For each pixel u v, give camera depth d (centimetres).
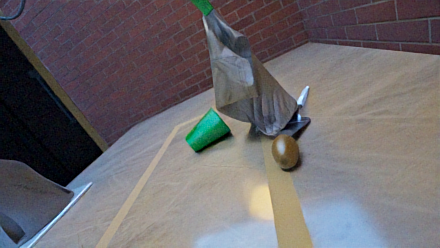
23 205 47.7
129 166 62.2
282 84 61.0
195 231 25.5
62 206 54.0
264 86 34.8
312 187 22.9
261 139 38.2
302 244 17.8
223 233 23.2
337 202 19.8
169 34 151.1
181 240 25.3
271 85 35.3
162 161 52.6
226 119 57.5
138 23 149.6
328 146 27.6
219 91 34.8
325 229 18.0
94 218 42.1
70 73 174.5
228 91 33.3
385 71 37.8
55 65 172.4
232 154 38.6
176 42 153.4
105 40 157.9
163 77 167.5
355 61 49.3
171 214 31.0
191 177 38.2
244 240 21.1
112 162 76.7
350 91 37.7
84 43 160.7
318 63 62.2
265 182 27.5
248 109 35.5
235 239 21.7
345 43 94.6
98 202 48.8
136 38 154.9
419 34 52.9
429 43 51.0
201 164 41.0
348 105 33.9
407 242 14.2
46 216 49.8
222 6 138.8
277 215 21.9
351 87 38.8
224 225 24.2
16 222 45.8
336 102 36.7
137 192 43.4
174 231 27.3
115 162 74.5
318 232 18.1
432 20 47.6
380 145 23.2
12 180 48.1
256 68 34.3
